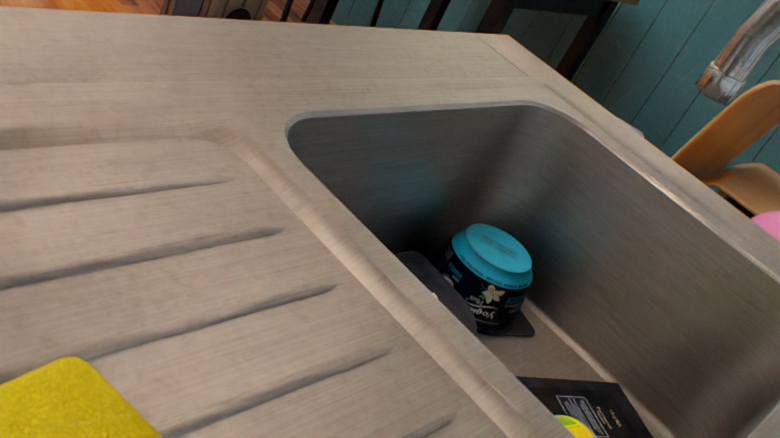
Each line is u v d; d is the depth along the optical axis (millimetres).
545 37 2763
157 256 386
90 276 358
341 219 468
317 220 462
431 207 757
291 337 383
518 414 400
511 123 768
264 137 503
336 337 396
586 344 795
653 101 2561
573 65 2533
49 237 366
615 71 2626
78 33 510
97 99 457
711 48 2430
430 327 425
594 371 784
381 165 655
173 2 1629
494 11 2073
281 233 444
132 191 415
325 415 353
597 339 788
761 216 1649
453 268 746
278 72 589
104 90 464
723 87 507
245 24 631
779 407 520
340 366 378
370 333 410
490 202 821
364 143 620
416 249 786
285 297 400
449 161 728
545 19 2754
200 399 331
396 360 402
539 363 755
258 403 341
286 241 440
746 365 706
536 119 782
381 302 433
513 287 741
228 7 1553
